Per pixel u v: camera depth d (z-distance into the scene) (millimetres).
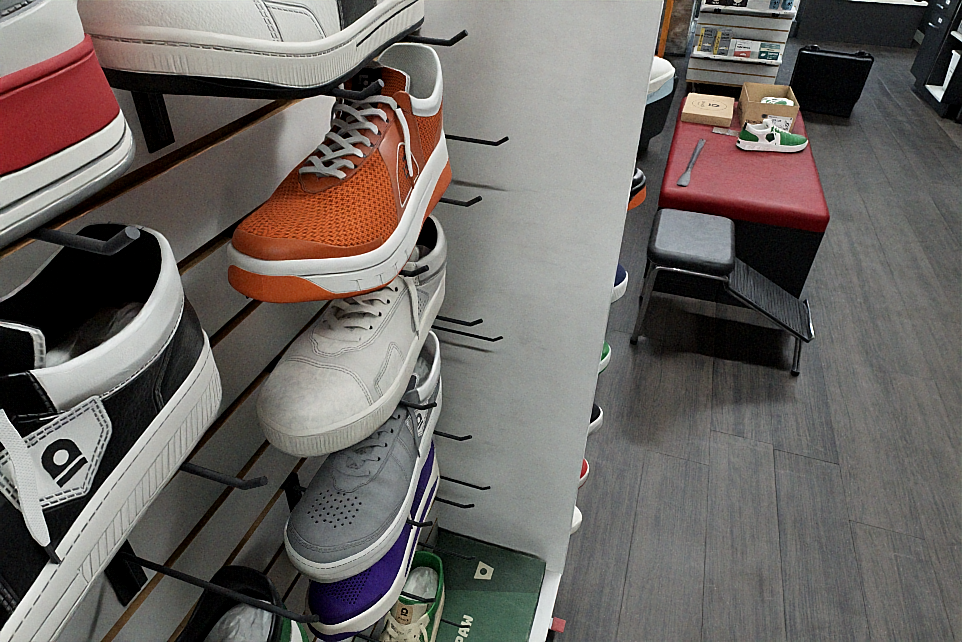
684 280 2464
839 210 3192
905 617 1437
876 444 1875
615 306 2436
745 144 2616
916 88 5103
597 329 956
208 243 502
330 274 414
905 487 1745
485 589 1174
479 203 896
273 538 677
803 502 1694
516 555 1233
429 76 578
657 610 1436
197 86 289
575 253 894
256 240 395
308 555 570
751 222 2252
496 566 1213
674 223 2151
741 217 2248
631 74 736
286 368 532
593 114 775
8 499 228
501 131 825
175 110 425
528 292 957
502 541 1346
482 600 1156
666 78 780
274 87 313
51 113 212
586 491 1706
